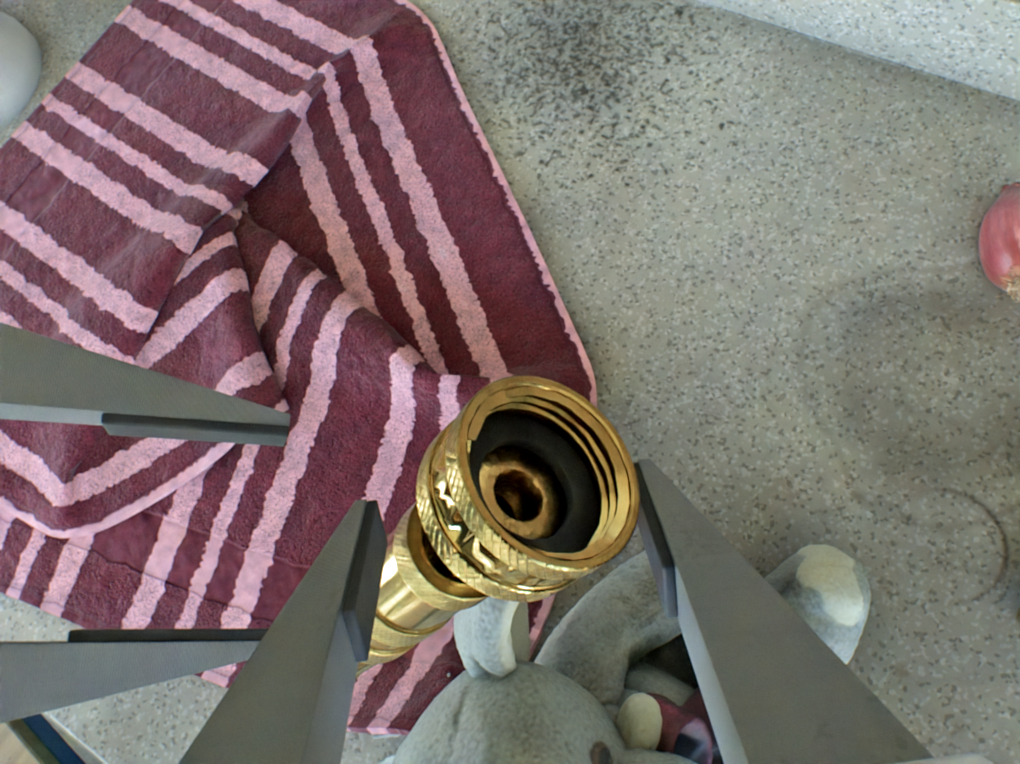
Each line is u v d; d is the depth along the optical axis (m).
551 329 0.489
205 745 0.104
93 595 0.493
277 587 0.472
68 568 0.501
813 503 0.434
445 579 0.155
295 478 0.491
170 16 0.631
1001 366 0.437
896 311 0.457
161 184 0.581
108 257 0.568
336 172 0.555
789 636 0.107
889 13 0.472
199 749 0.103
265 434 0.150
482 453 0.141
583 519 0.145
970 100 0.487
